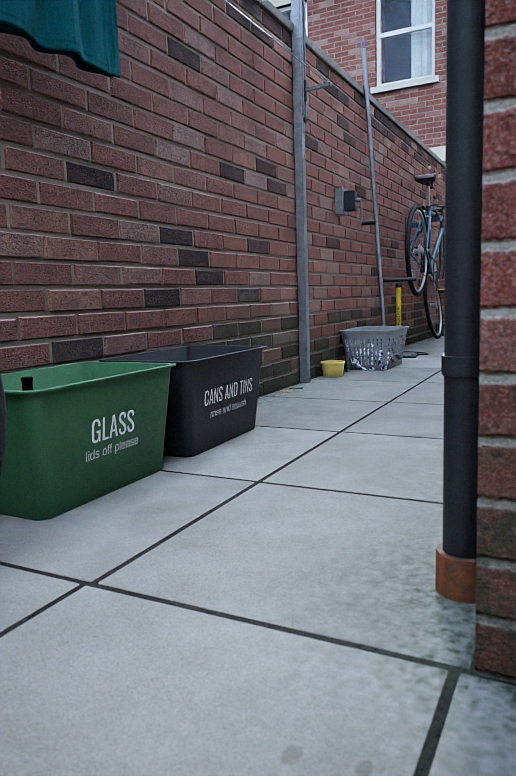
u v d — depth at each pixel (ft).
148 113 7.120
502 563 2.448
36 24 4.801
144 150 7.052
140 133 7.004
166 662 2.707
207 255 8.318
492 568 2.468
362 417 7.933
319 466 5.714
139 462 5.434
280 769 2.072
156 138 7.269
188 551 3.892
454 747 2.144
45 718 2.368
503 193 2.260
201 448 6.338
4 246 5.370
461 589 3.127
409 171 17.802
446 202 2.984
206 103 8.167
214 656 2.739
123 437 5.186
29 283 5.641
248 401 7.186
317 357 11.975
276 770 2.068
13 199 5.461
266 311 9.945
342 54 30.426
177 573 3.585
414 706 2.364
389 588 3.315
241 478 5.424
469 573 3.105
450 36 2.856
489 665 2.529
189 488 5.182
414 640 2.812
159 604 3.225
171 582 3.473
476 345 2.976
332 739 2.204
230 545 3.964
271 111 9.859
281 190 10.277
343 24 30.202
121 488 5.247
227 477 5.483
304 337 11.072
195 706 2.408
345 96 12.865
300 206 10.760
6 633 3.003
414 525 4.195
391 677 2.547
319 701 2.412
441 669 2.589
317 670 2.611
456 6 2.807
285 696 2.449
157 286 7.384
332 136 12.341
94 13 5.242
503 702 2.368
